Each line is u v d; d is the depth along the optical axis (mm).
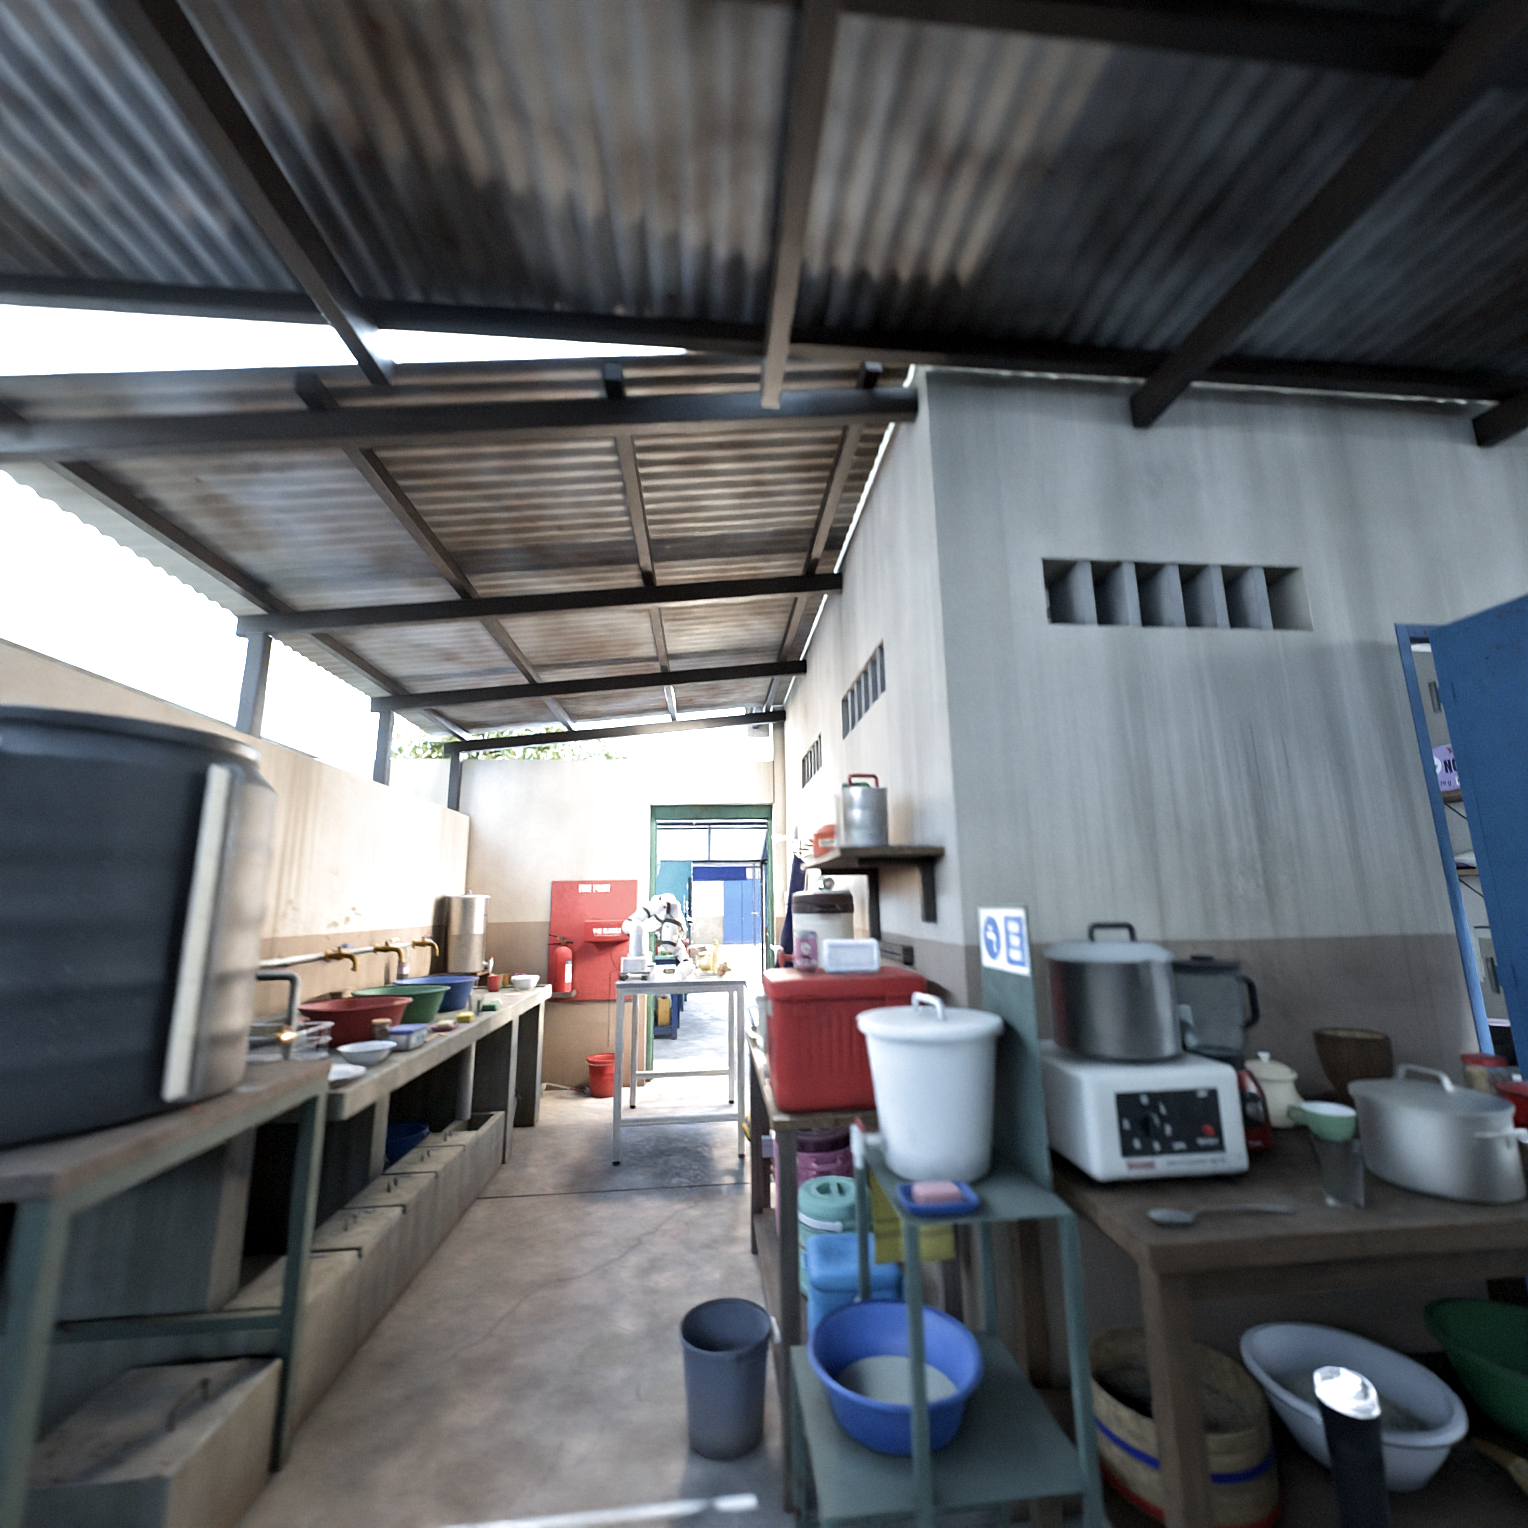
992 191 1508
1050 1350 1545
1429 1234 1072
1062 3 1117
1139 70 1270
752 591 3198
